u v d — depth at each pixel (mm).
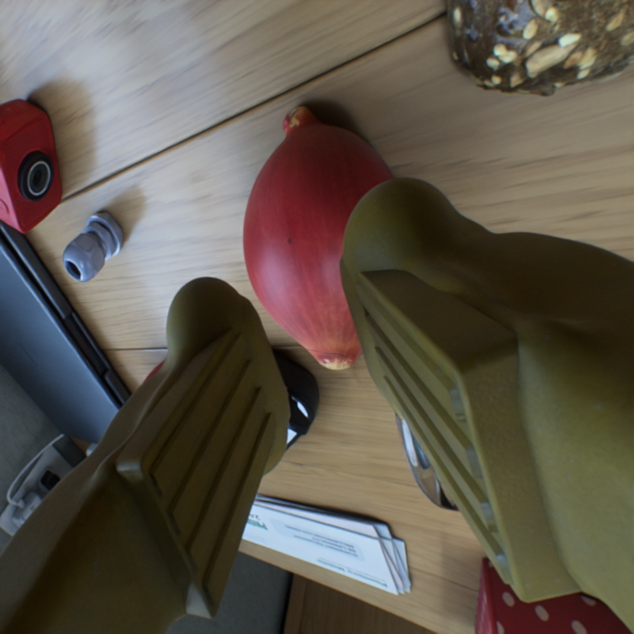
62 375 411
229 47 160
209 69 170
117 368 399
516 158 140
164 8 163
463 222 52
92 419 455
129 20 173
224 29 157
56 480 587
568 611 267
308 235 119
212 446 51
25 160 221
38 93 223
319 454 322
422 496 291
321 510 376
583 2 93
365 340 61
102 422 445
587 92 122
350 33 139
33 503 556
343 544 380
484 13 108
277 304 135
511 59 107
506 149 139
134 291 300
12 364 467
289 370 254
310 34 145
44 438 613
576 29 97
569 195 140
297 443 327
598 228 142
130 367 384
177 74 178
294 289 126
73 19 185
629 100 120
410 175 159
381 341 51
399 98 144
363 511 347
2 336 423
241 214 210
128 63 186
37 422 605
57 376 420
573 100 125
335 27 140
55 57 203
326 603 1233
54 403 486
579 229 145
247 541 553
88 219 259
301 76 155
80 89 208
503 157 141
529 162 139
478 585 331
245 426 59
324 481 346
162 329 315
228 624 1017
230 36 158
